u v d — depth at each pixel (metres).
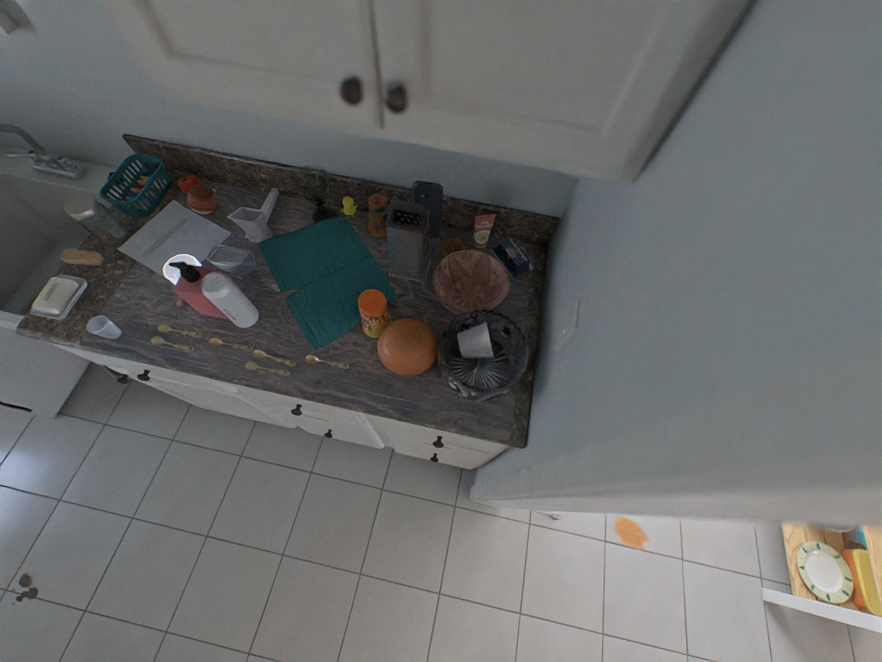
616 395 0.467
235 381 0.908
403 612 1.472
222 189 1.151
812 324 0.227
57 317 0.932
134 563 1.502
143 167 1.176
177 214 1.097
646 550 1.601
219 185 1.157
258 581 1.495
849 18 0.247
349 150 0.984
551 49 0.412
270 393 0.965
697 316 0.340
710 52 0.395
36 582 1.462
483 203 1.042
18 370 1.520
